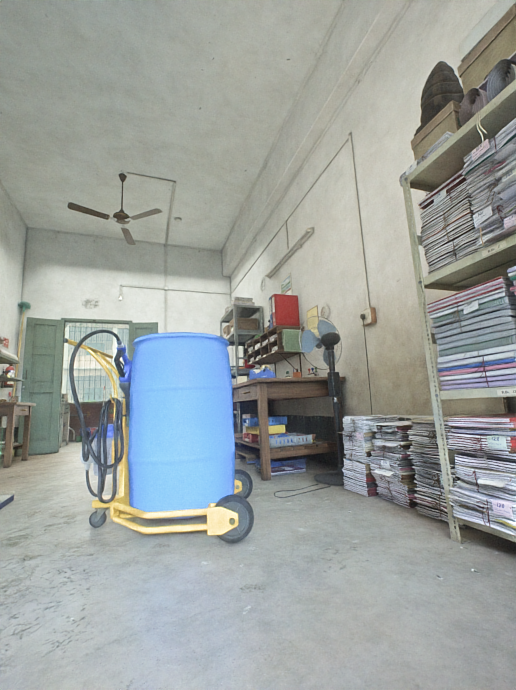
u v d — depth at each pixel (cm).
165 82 313.0
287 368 389.0
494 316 113.7
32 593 102.3
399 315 220.3
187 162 415.0
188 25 267.8
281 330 332.9
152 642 77.8
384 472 171.3
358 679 64.6
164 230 568.1
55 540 145.1
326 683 64.1
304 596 93.3
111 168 418.9
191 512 134.2
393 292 225.8
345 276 279.6
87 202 483.4
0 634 83.7
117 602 95.0
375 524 144.9
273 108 345.8
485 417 117.1
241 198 491.6
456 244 130.7
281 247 410.2
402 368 217.2
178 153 399.8
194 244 621.2
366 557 114.7
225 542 133.5
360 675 65.6
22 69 295.4
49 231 549.7
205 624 83.3
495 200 113.9
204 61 295.9
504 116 120.3
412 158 211.4
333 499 185.4
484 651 70.2
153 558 122.3
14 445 403.7
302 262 355.5
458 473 123.8
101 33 270.4
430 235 142.0
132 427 152.0
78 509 191.1
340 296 286.4
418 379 204.6
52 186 446.4
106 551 130.6
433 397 134.3
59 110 336.3
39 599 98.7
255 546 128.2
